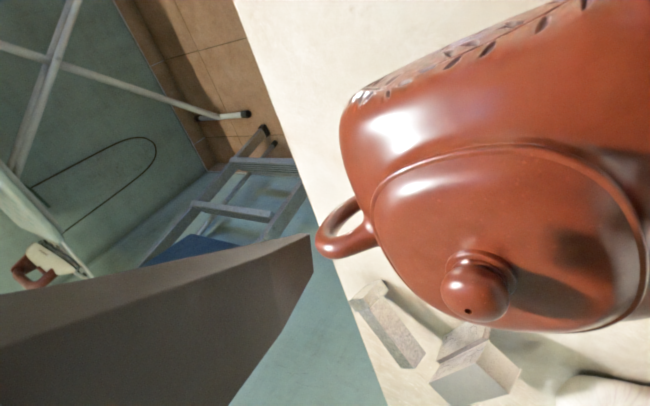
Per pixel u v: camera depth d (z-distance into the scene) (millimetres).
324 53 154
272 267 58
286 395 722
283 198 1390
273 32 160
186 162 1754
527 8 107
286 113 188
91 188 1412
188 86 1626
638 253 71
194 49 1454
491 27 86
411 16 126
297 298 69
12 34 1160
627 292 76
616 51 65
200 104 1664
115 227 1505
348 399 678
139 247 1415
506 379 177
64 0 1269
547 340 194
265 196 1448
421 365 288
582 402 176
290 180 1497
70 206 1358
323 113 175
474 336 198
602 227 69
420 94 89
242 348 55
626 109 67
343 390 696
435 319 237
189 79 1590
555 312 86
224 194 1577
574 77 69
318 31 148
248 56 1328
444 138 86
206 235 1336
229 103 1553
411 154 93
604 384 176
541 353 203
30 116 1067
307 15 146
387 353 306
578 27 68
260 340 59
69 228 1319
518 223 75
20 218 1054
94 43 1365
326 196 215
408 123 93
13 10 1154
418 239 94
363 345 763
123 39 1450
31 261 1177
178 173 1725
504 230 78
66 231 1356
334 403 680
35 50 1217
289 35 157
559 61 69
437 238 90
